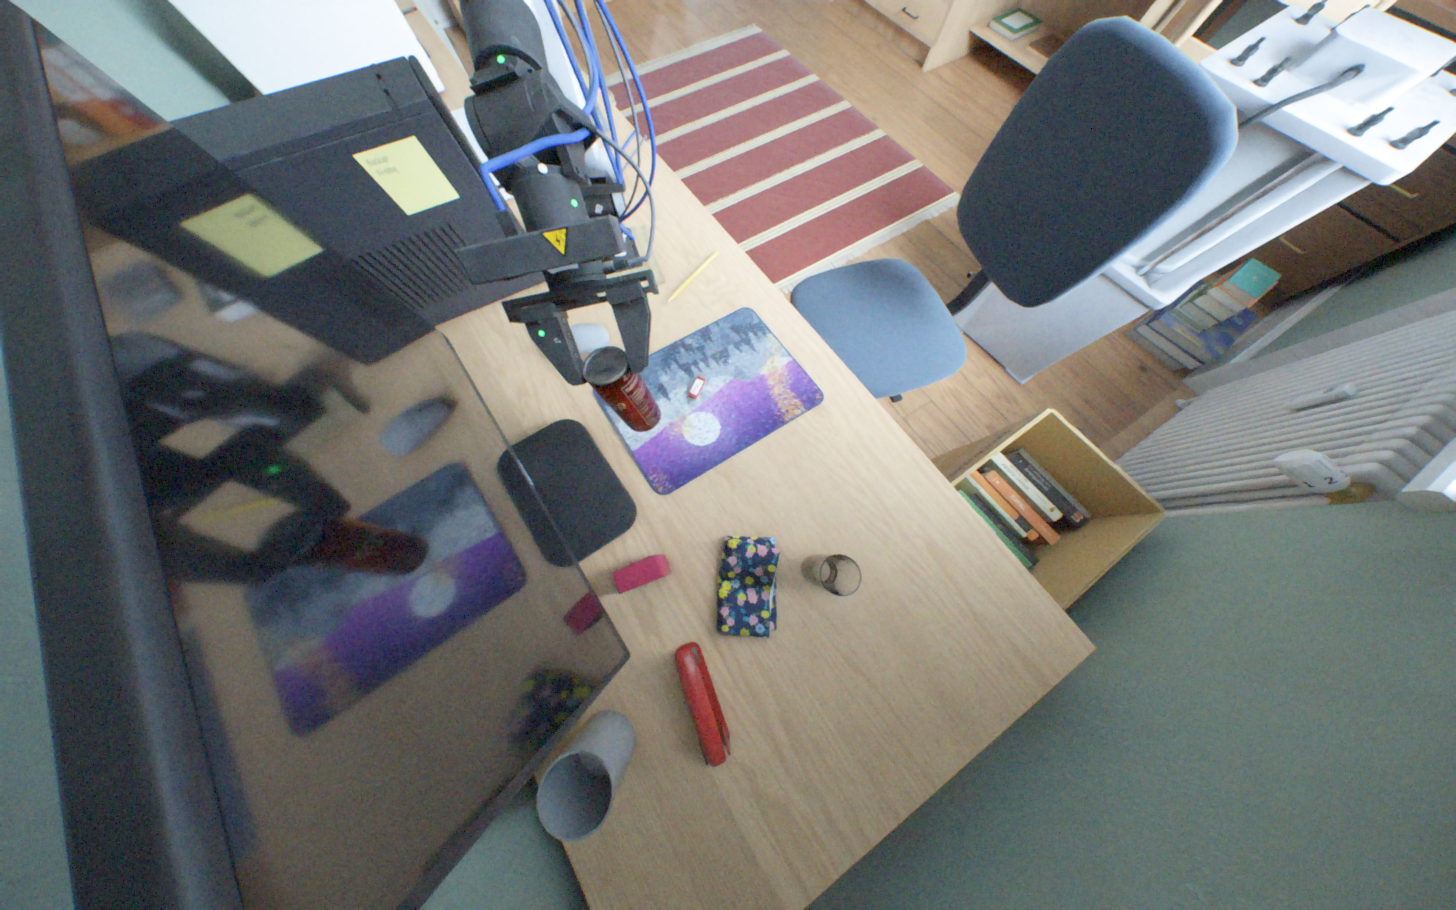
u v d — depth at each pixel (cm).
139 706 9.1
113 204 16.9
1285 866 28.6
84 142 17.6
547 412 59.2
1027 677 47.7
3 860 17.2
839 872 41.4
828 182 178.5
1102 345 150.8
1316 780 31.7
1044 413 75.2
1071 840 37.7
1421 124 67.5
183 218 20.2
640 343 34.2
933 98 200.8
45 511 10.5
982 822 44.2
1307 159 71.3
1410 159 64.4
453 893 32.2
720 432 58.0
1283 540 55.1
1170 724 42.0
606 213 56.0
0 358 26.6
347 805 11.1
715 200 174.1
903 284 97.3
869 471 56.5
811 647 48.7
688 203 74.1
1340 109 68.7
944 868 42.1
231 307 19.3
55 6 50.8
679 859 41.7
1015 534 81.2
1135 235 57.0
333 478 18.2
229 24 65.4
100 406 11.9
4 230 13.8
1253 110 71.0
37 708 20.1
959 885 39.8
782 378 61.2
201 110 67.8
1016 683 47.5
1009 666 48.1
